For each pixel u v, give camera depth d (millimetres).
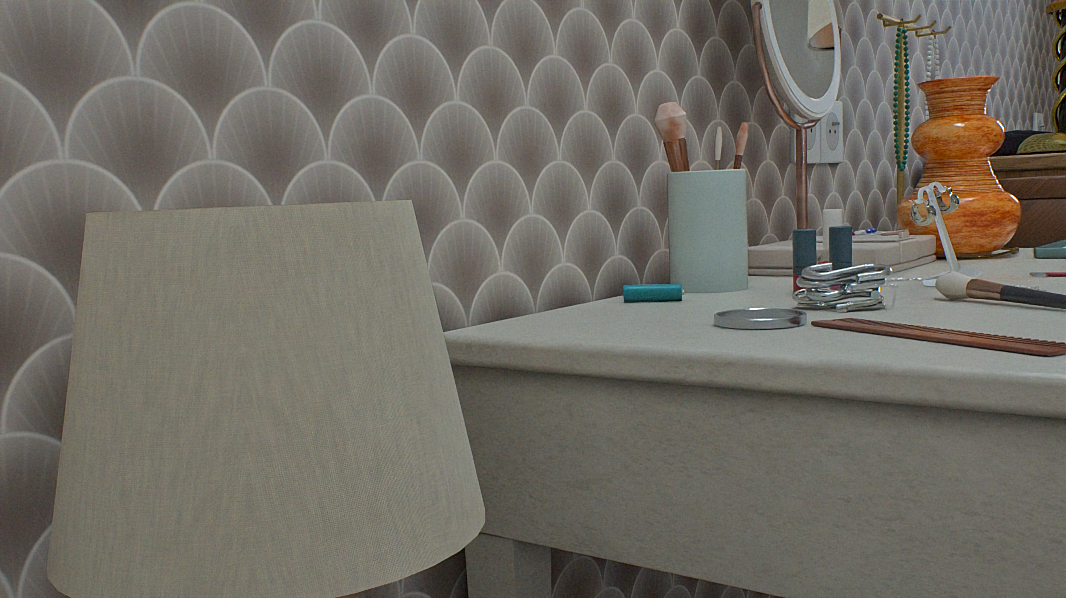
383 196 702
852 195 1469
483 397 722
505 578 732
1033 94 2460
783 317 718
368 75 688
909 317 699
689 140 1062
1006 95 2232
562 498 690
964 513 536
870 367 537
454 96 759
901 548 557
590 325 727
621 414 654
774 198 1245
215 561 394
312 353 409
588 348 641
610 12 931
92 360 420
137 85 551
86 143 528
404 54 715
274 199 627
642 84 981
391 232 444
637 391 645
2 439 499
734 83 1145
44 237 512
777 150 1248
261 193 619
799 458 586
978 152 1140
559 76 869
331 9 660
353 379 417
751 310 727
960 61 1918
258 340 402
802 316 679
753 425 601
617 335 672
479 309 791
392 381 430
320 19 652
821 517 582
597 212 924
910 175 1691
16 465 505
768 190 1230
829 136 1365
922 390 521
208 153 588
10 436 502
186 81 575
